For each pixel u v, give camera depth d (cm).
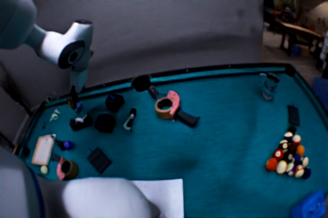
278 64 70.9
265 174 35.6
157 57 188.0
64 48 28.0
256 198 30.7
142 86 98.8
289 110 47.6
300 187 22.6
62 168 52.4
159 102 69.6
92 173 54.1
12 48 11.4
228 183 39.5
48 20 126.5
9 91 190.5
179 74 83.5
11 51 145.1
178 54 182.9
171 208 37.8
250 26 133.9
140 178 49.7
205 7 128.6
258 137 47.6
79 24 30.3
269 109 54.7
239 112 59.5
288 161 30.8
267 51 223.4
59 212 9.5
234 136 52.2
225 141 52.0
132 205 12.2
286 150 34.5
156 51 181.1
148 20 148.2
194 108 68.3
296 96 52.4
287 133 38.2
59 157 63.5
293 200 21.0
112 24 150.5
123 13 139.9
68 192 11.9
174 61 191.4
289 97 54.2
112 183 14.1
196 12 135.6
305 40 253.9
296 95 52.8
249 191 33.9
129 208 11.6
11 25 7.7
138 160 55.7
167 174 48.8
